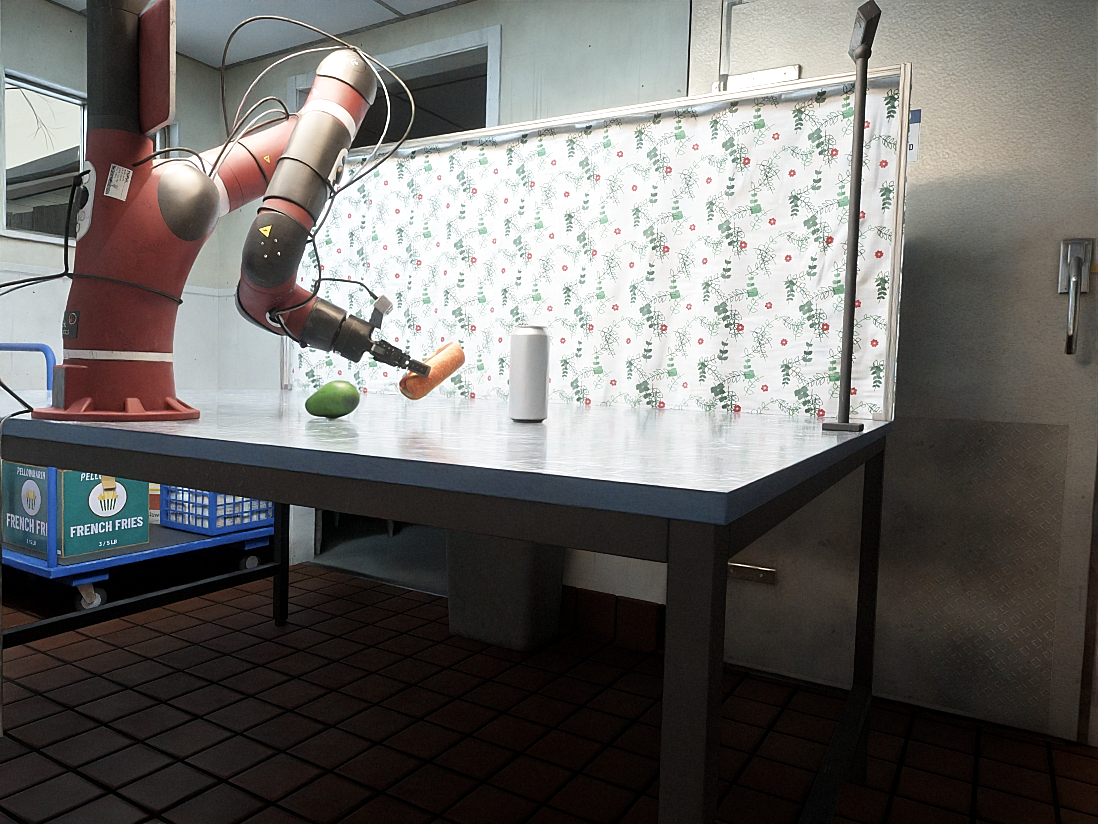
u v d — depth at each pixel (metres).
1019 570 1.939
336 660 2.307
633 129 1.974
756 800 1.609
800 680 2.248
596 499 0.594
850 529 2.145
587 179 2.046
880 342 1.716
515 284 2.156
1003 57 1.925
